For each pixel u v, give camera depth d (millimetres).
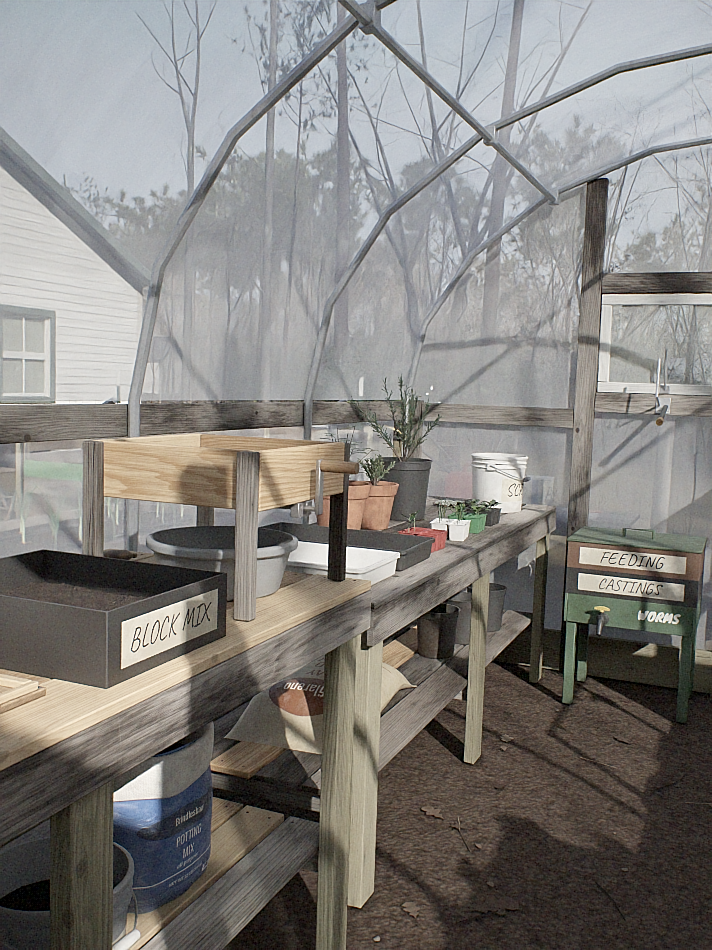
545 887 2485
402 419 3640
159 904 1774
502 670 4393
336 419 3872
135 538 2604
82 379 13549
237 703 1564
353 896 2342
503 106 23733
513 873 2550
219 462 1713
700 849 2724
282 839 2079
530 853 2666
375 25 2204
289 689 2734
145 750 1328
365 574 2337
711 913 2389
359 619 2036
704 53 2924
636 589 3773
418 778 3150
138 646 1362
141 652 1370
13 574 1667
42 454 8141
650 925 2326
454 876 2523
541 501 4699
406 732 2746
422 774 3183
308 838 2087
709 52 2919
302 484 1843
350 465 1805
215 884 1884
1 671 1368
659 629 3749
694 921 2350
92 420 2452
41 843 1569
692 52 2931
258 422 3268
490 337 24093
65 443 8401
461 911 2360
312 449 1874
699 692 4168
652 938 2270
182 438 2086
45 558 1733
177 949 1665
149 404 2677
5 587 1651
